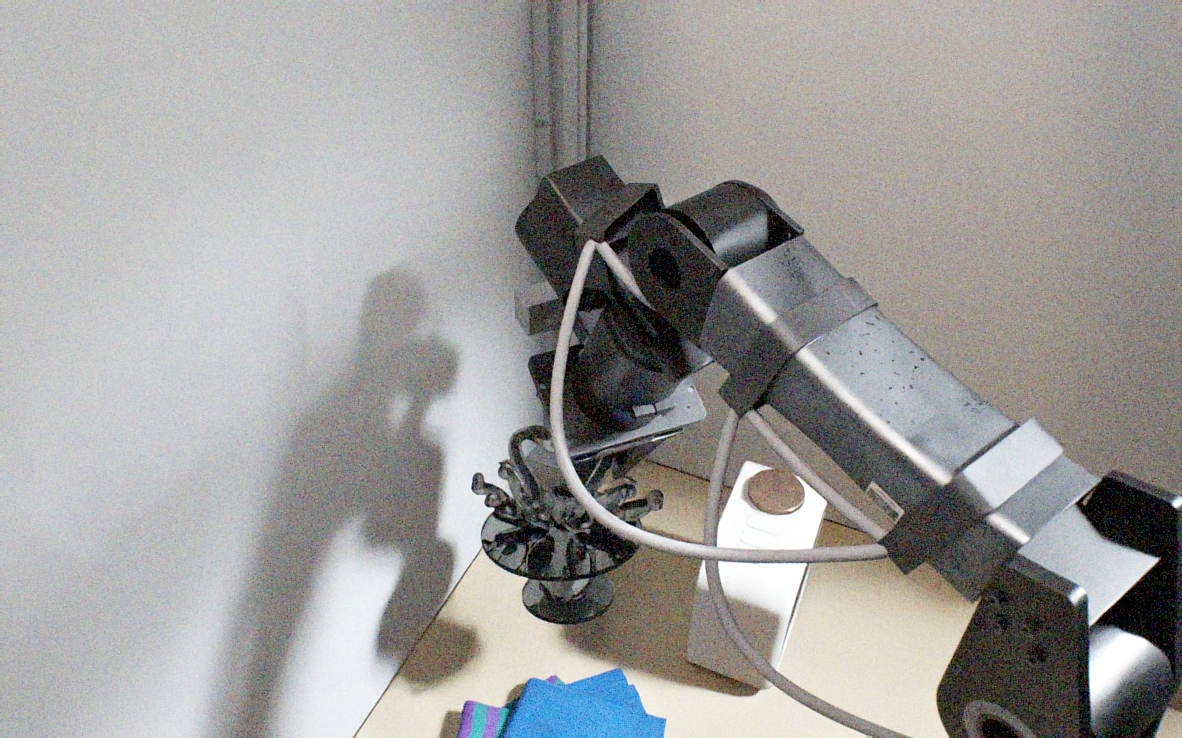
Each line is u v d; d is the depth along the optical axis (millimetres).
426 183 647
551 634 861
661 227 458
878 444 395
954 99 662
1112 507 389
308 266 552
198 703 574
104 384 436
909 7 638
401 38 573
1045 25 610
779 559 418
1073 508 388
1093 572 369
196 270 470
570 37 714
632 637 859
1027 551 372
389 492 724
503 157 742
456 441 811
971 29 630
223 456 530
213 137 455
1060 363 748
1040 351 749
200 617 552
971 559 378
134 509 477
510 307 836
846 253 770
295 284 546
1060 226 683
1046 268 707
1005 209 693
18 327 386
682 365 521
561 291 556
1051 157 657
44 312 396
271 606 618
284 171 509
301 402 584
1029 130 653
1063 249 692
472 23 643
